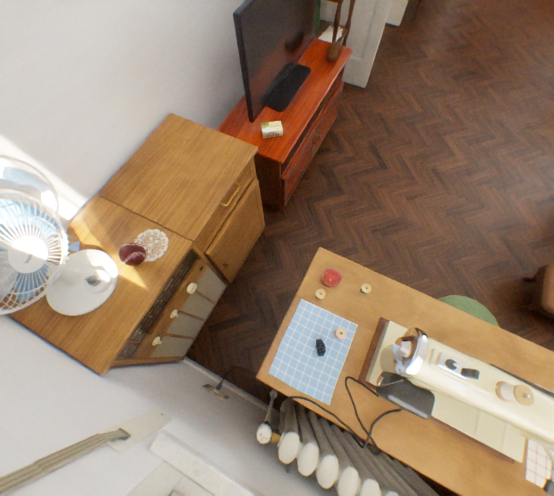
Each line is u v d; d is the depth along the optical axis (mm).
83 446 395
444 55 2399
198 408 857
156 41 911
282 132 1249
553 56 2379
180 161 968
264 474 664
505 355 746
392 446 669
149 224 870
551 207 1792
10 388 480
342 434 1095
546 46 2433
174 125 1035
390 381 562
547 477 642
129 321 753
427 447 667
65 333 742
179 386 966
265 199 1631
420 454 662
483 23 2574
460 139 2025
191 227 865
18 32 599
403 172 1913
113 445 468
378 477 761
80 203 910
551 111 2126
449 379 456
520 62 2353
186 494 453
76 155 830
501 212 1781
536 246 1686
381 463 996
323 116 1565
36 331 745
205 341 1487
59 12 648
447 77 2288
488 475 645
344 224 1758
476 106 2155
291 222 1768
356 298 811
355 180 1891
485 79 2274
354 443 1046
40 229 569
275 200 1582
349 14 1689
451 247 1689
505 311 1534
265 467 703
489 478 643
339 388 719
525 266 1636
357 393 714
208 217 879
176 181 934
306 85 1402
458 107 2152
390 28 2558
